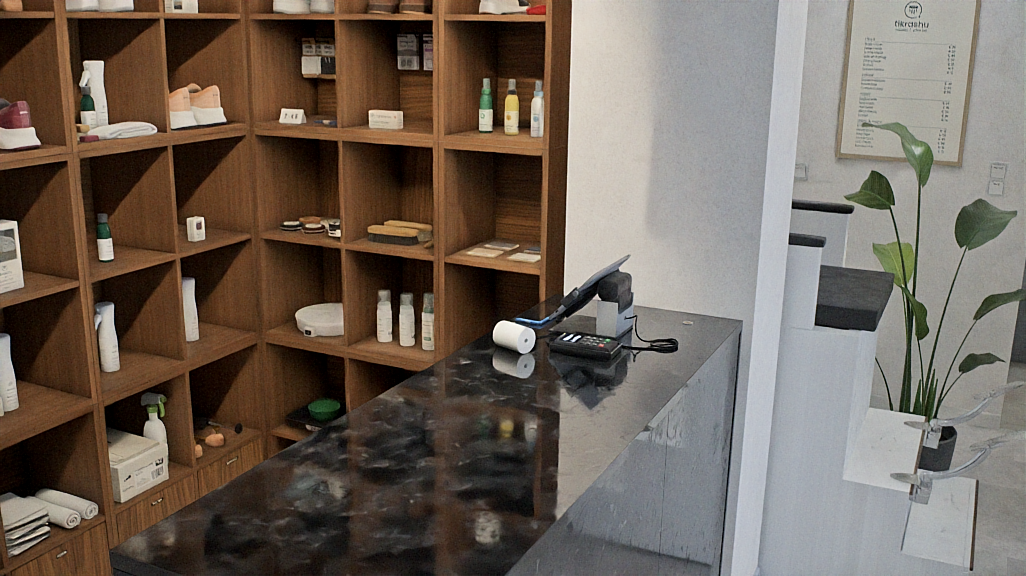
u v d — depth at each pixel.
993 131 4.151
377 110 3.046
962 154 4.213
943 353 4.456
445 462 1.696
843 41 4.336
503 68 3.075
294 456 1.709
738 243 2.512
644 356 2.259
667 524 2.126
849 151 4.420
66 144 2.517
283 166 3.294
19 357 2.807
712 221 2.529
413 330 3.192
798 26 2.591
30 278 2.625
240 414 3.435
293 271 3.417
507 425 1.858
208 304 3.380
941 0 4.107
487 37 2.997
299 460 1.693
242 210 3.214
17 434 2.493
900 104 4.277
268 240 3.274
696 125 2.489
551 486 1.614
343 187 3.041
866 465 3.078
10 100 2.574
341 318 3.317
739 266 2.525
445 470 1.666
